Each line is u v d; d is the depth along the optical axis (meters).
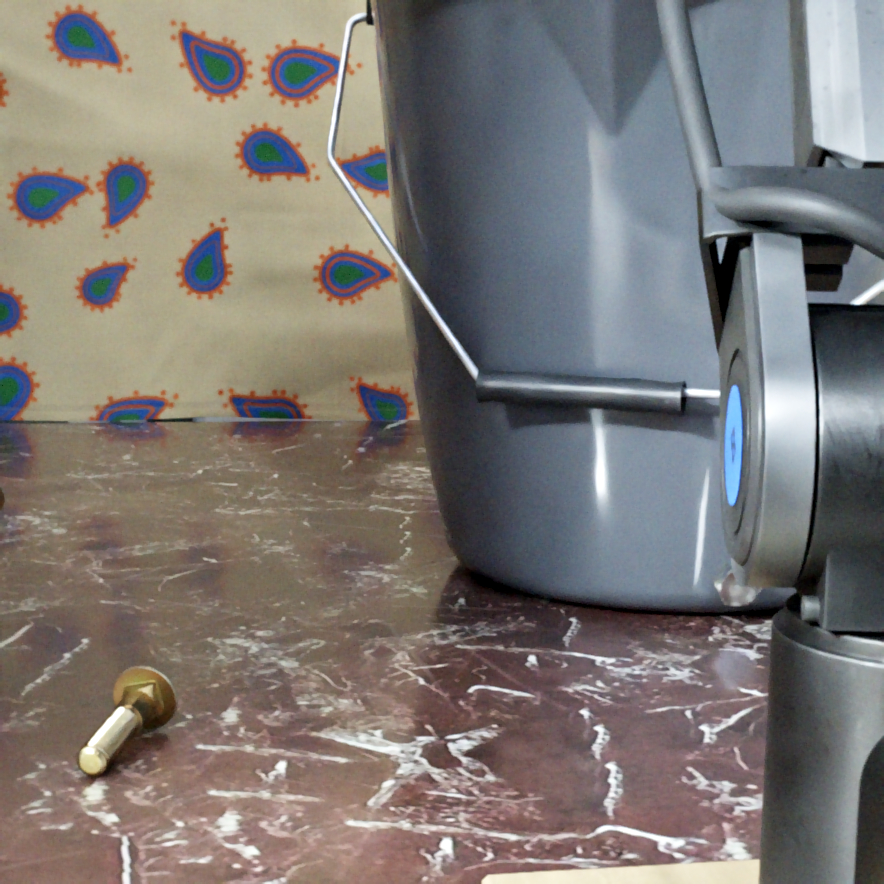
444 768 0.627
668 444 0.792
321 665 0.742
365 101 1.323
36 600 0.832
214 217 1.332
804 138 0.446
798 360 0.391
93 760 0.608
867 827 0.396
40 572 0.883
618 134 0.758
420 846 0.558
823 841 0.407
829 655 0.401
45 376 1.317
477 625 0.807
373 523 1.008
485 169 0.792
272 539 0.964
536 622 0.814
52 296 1.308
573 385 0.780
